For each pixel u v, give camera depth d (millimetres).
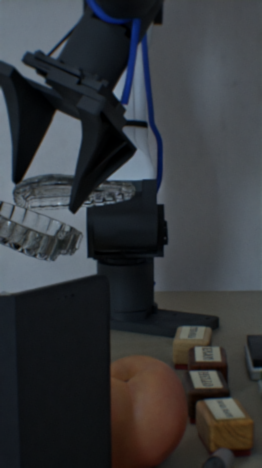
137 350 1055
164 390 721
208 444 766
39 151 1341
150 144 1342
